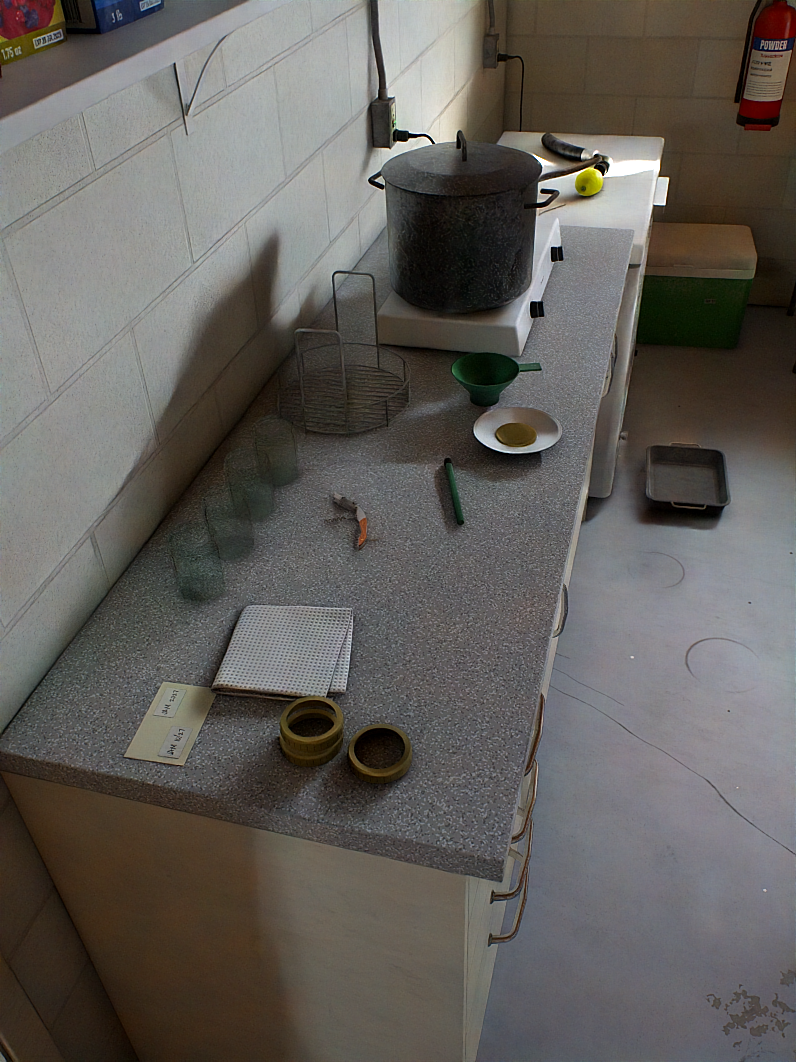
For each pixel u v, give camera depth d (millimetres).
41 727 1137
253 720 1133
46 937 1304
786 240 3809
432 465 1544
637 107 3655
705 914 1875
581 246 2242
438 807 1027
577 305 1993
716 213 3817
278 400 1660
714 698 2309
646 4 3437
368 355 1852
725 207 3794
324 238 1985
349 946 1177
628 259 2175
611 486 2892
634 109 3662
